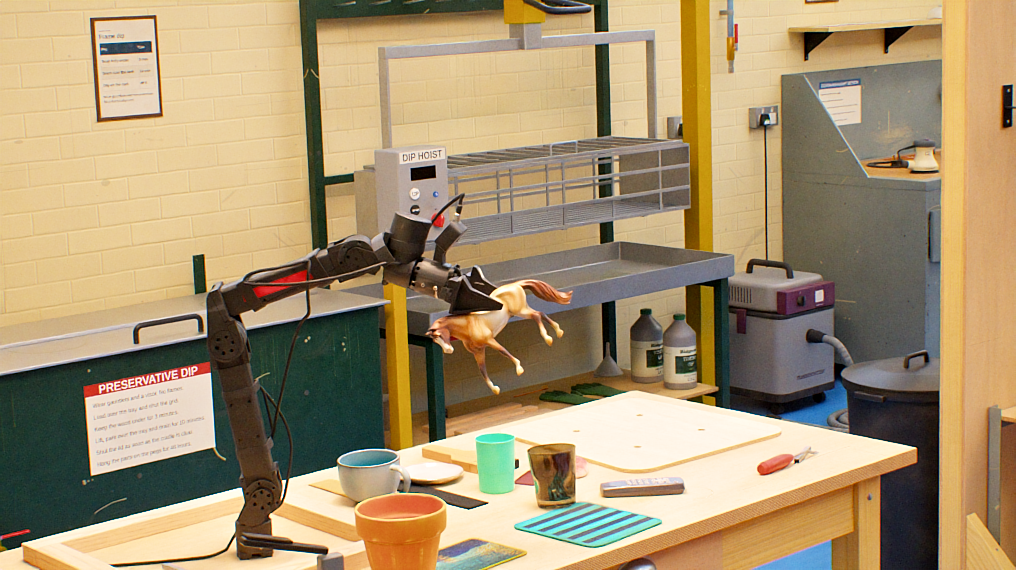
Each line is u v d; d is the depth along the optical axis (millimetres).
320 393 5396
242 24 5903
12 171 5411
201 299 5639
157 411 5020
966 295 4608
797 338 7170
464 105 6581
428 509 2809
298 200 6128
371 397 5529
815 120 7655
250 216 6003
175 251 5823
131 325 5222
